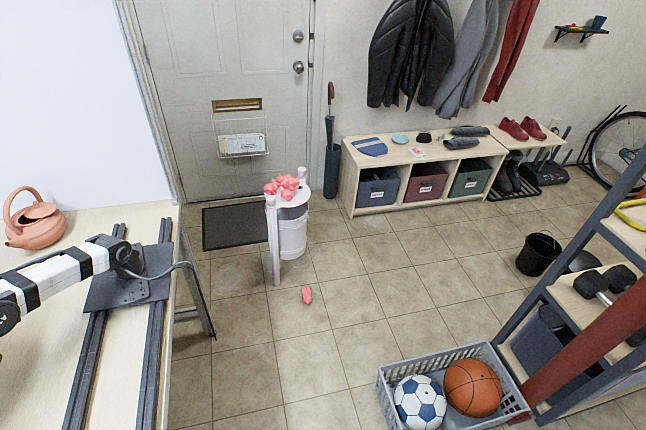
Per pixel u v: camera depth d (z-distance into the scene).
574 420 1.476
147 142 1.005
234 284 1.935
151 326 0.776
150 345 0.745
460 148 2.304
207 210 2.380
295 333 1.731
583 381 1.278
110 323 0.807
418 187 2.372
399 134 2.360
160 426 0.652
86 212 1.087
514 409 1.393
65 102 0.875
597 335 1.025
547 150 2.977
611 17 2.238
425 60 2.134
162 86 1.859
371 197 2.331
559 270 1.267
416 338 1.744
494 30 1.977
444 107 2.210
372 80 1.955
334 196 2.547
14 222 0.925
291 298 1.886
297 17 1.795
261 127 2.170
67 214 1.075
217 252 2.105
